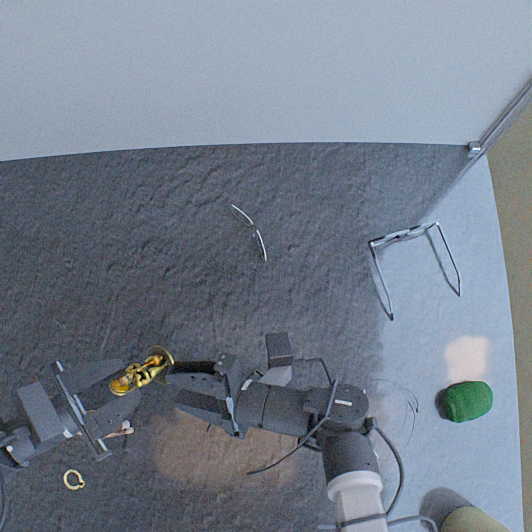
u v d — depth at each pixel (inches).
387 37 21.01
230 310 29.41
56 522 25.88
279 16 19.72
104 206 31.56
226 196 31.47
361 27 20.37
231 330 29.08
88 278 30.21
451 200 31.01
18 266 30.58
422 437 26.93
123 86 24.82
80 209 31.57
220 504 26.19
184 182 31.85
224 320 29.25
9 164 32.84
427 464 26.46
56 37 20.04
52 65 22.18
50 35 19.84
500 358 28.04
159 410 27.83
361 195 31.25
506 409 27.14
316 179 31.63
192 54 22.37
